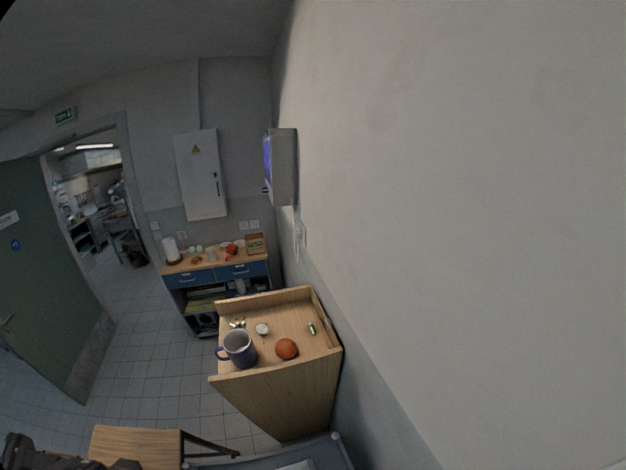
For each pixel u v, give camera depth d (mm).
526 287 95
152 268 2564
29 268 484
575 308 60
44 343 477
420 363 211
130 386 964
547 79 51
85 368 798
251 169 1431
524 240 96
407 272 226
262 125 1303
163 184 1194
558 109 53
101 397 753
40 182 583
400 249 234
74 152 1948
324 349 524
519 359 95
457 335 158
